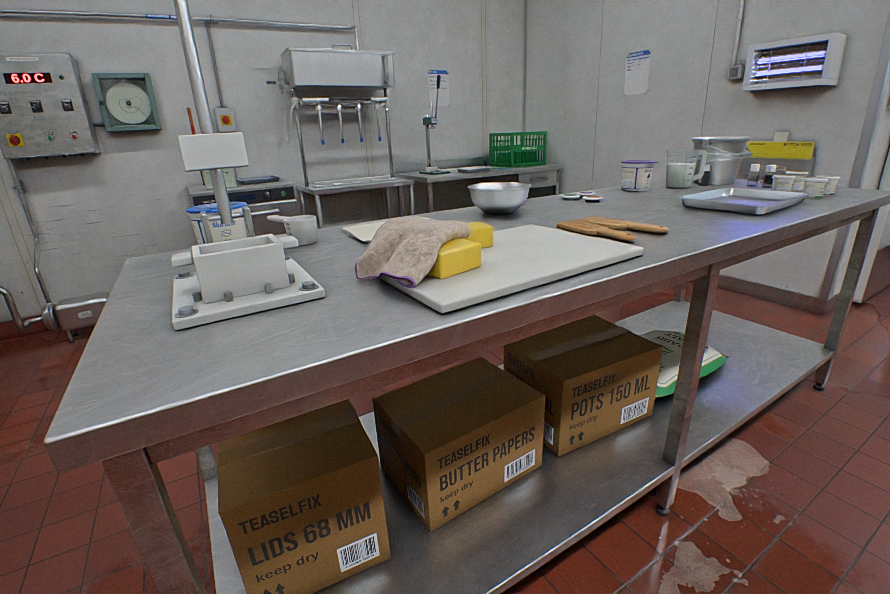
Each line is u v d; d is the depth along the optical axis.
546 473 1.191
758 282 2.798
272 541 0.804
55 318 2.529
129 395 0.442
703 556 1.134
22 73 2.288
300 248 1.027
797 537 1.165
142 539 0.479
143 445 0.420
